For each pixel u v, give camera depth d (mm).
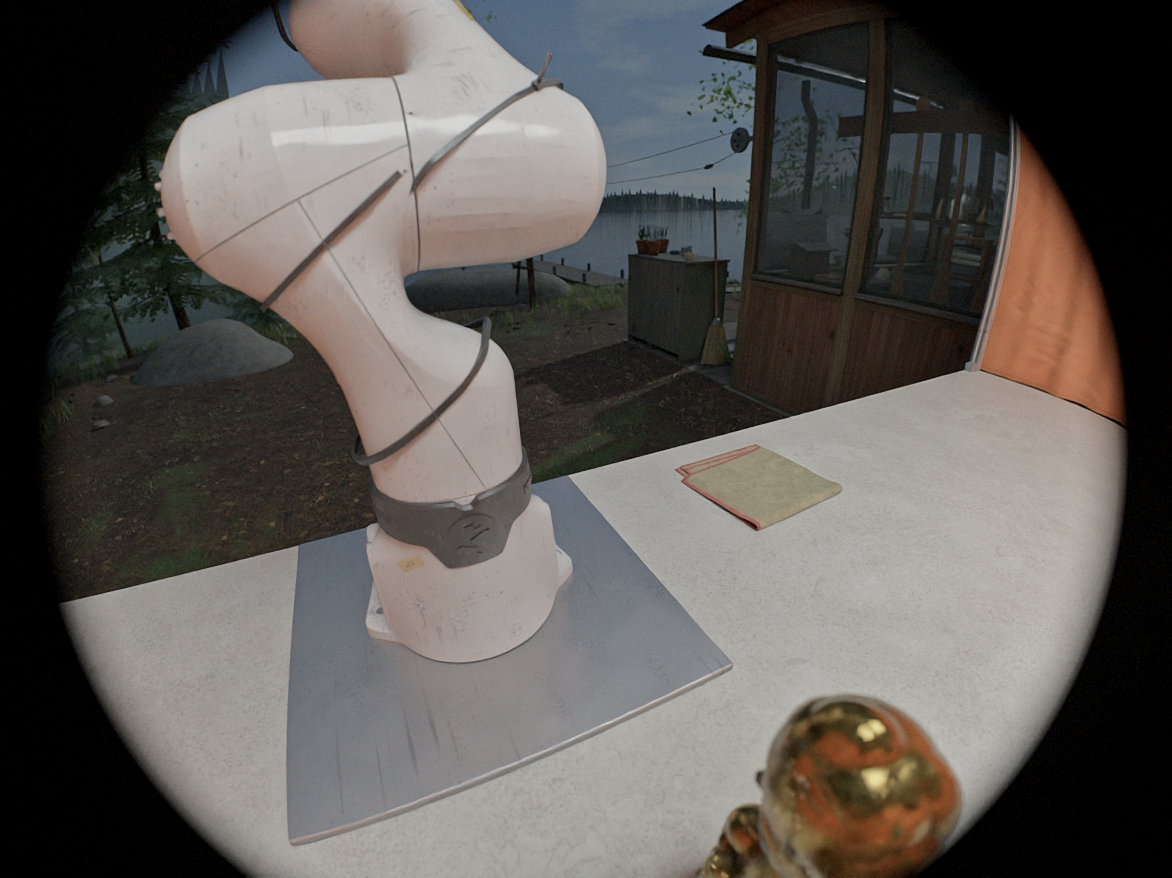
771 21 2234
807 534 493
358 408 285
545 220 269
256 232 207
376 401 273
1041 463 597
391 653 365
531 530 373
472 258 278
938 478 578
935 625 372
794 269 2841
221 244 206
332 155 204
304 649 367
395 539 325
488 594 347
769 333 2909
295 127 195
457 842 249
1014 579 408
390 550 339
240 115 189
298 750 289
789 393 2872
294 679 340
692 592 426
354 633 383
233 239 206
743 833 159
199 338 4302
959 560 440
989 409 769
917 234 5242
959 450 641
